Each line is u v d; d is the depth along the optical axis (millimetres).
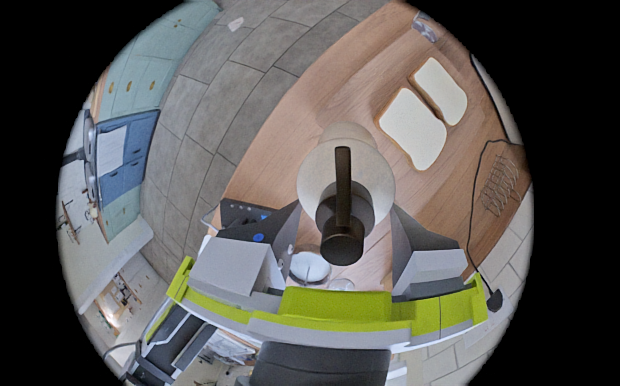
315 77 227
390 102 181
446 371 117
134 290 1956
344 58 195
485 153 168
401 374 286
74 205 587
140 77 556
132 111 775
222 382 933
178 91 1061
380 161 94
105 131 530
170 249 2066
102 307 1171
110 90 336
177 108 1151
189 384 859
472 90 112
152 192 1687
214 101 1092
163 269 2474
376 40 151
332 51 191
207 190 1468
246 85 1003
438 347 197
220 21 618
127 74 394
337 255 74
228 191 358
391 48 140
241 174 335
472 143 178
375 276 374
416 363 222
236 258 81
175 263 2192
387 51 147
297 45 778
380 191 97
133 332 1330
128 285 1906
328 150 99
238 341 767
